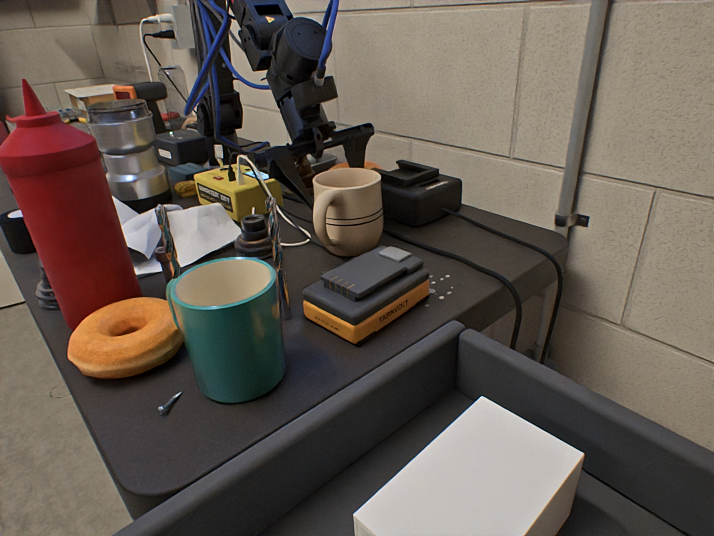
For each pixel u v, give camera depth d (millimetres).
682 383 634
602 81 580
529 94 656
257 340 370
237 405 390
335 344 455
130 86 1051
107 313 457
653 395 671
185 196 846
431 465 206
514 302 564
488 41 675
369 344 453
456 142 777
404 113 841
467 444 215
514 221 689
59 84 1992
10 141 411
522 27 631
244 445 354
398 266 487
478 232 661
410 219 680
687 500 208
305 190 622
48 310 535
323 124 626
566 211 654
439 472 203
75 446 1318
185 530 193
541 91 642
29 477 1235
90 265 460
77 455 1291
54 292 479
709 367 601
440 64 749
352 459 255
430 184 696
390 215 710
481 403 236
